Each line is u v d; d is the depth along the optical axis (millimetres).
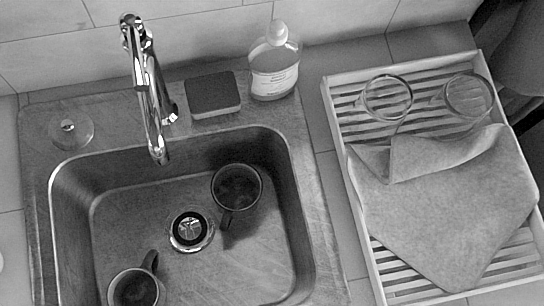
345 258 813
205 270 953
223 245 968
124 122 855
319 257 809
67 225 858
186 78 887
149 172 952
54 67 812
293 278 957
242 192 996
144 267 867
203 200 990
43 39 740
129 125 854
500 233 806
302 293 852
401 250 798
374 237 801
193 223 973
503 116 842
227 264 958
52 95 865
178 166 956
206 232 973
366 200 818
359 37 927
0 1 647
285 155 888
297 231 894
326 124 876
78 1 680
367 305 794
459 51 930
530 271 802
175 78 886
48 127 841
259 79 805
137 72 585
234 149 940
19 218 804
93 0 684
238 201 990
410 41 930
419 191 827
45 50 765
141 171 941
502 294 810
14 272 781
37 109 852
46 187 818
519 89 910
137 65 589
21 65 788
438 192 828
